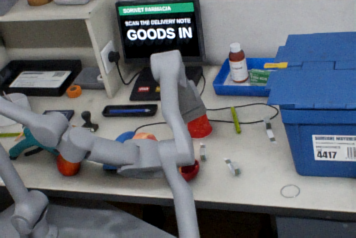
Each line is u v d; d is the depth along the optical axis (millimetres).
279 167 1758
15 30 2467
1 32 2495
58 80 2404
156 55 1526
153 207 2565
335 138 1585
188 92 1654
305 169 1688
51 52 2475
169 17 2110
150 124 2048
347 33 1774
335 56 1687
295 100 1556
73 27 2372
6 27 2472
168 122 1425
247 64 2204
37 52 2497
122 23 2171
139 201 1787
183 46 2136
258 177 1740
